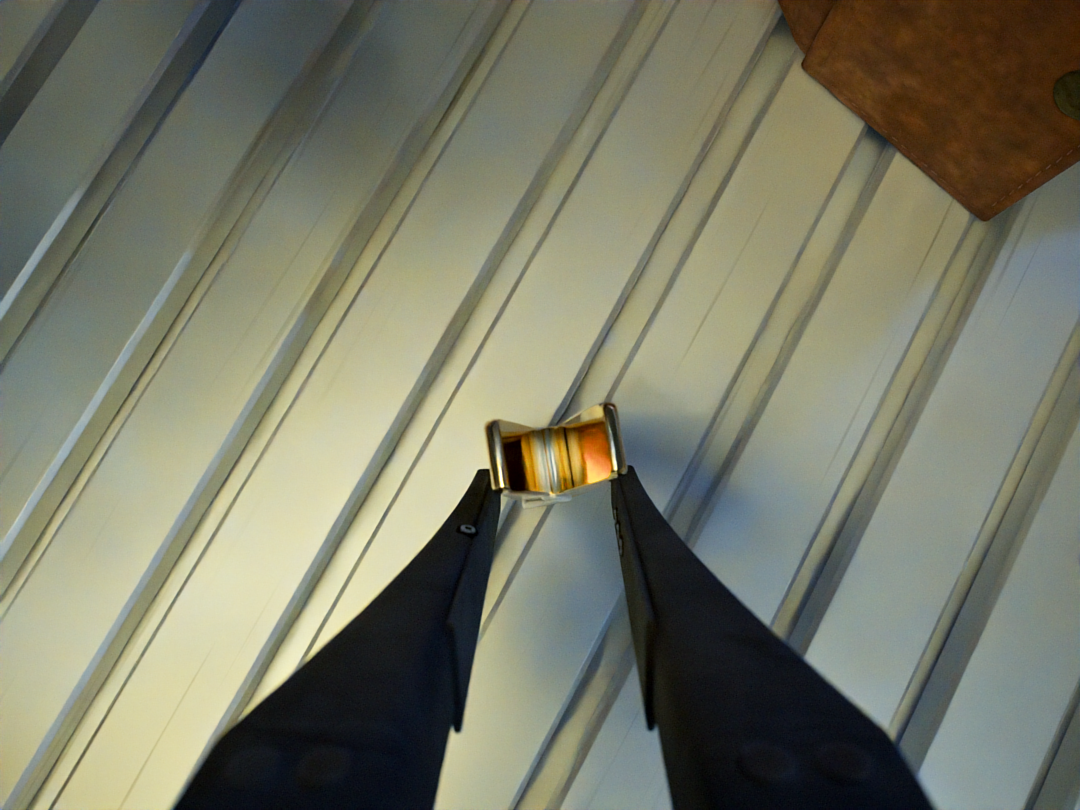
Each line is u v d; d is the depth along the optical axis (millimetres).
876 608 191
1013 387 198
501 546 206
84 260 206
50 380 201
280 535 195
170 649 191
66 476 204
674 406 198
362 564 194
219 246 216
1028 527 193
